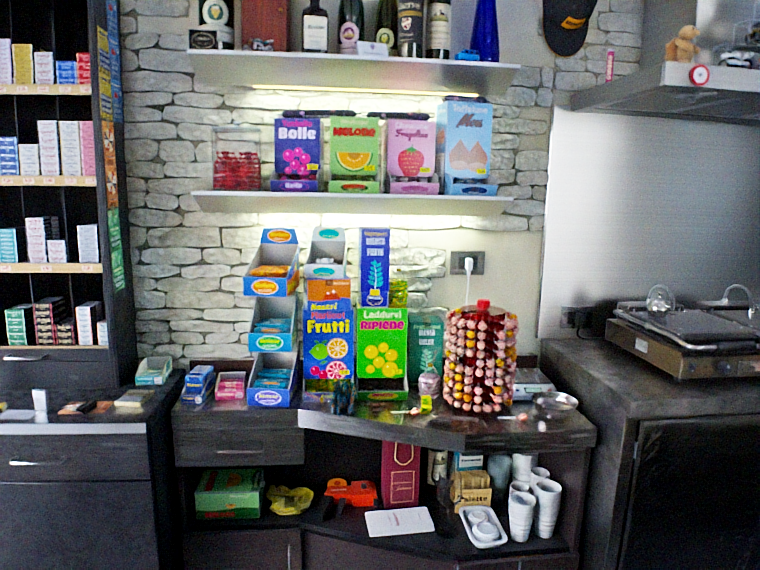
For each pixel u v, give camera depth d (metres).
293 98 1.587
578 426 1.432
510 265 1.775
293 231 1.595
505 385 1.524
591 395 1.485
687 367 1.380
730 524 1.392
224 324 1.691
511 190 1.717
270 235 1.600
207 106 1.566
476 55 1.460
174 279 1.652
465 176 1.557
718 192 1.807
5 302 1.551
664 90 1.285
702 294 1.874
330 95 1.605
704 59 1.435
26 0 1.367
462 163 1.548
